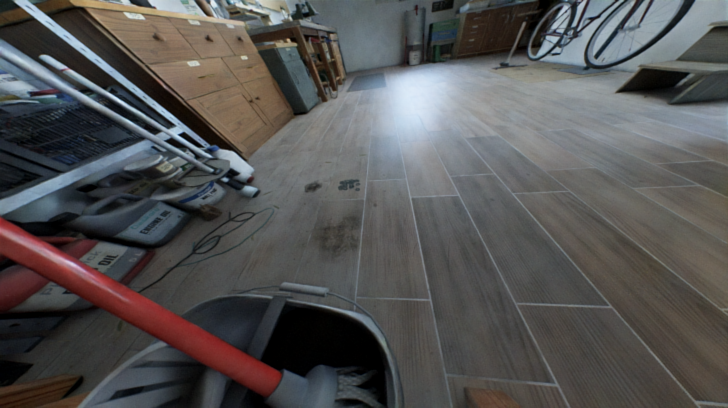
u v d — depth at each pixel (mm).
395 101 1886
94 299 176
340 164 1015
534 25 3593
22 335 506
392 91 2268
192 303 512
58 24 610
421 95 1936
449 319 407
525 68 2273
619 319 370
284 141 1410
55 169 541
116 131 668
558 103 1279
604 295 404
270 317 247
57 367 435
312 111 2019
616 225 526
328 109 1994
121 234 592
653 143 795
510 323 388
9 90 607
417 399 323
